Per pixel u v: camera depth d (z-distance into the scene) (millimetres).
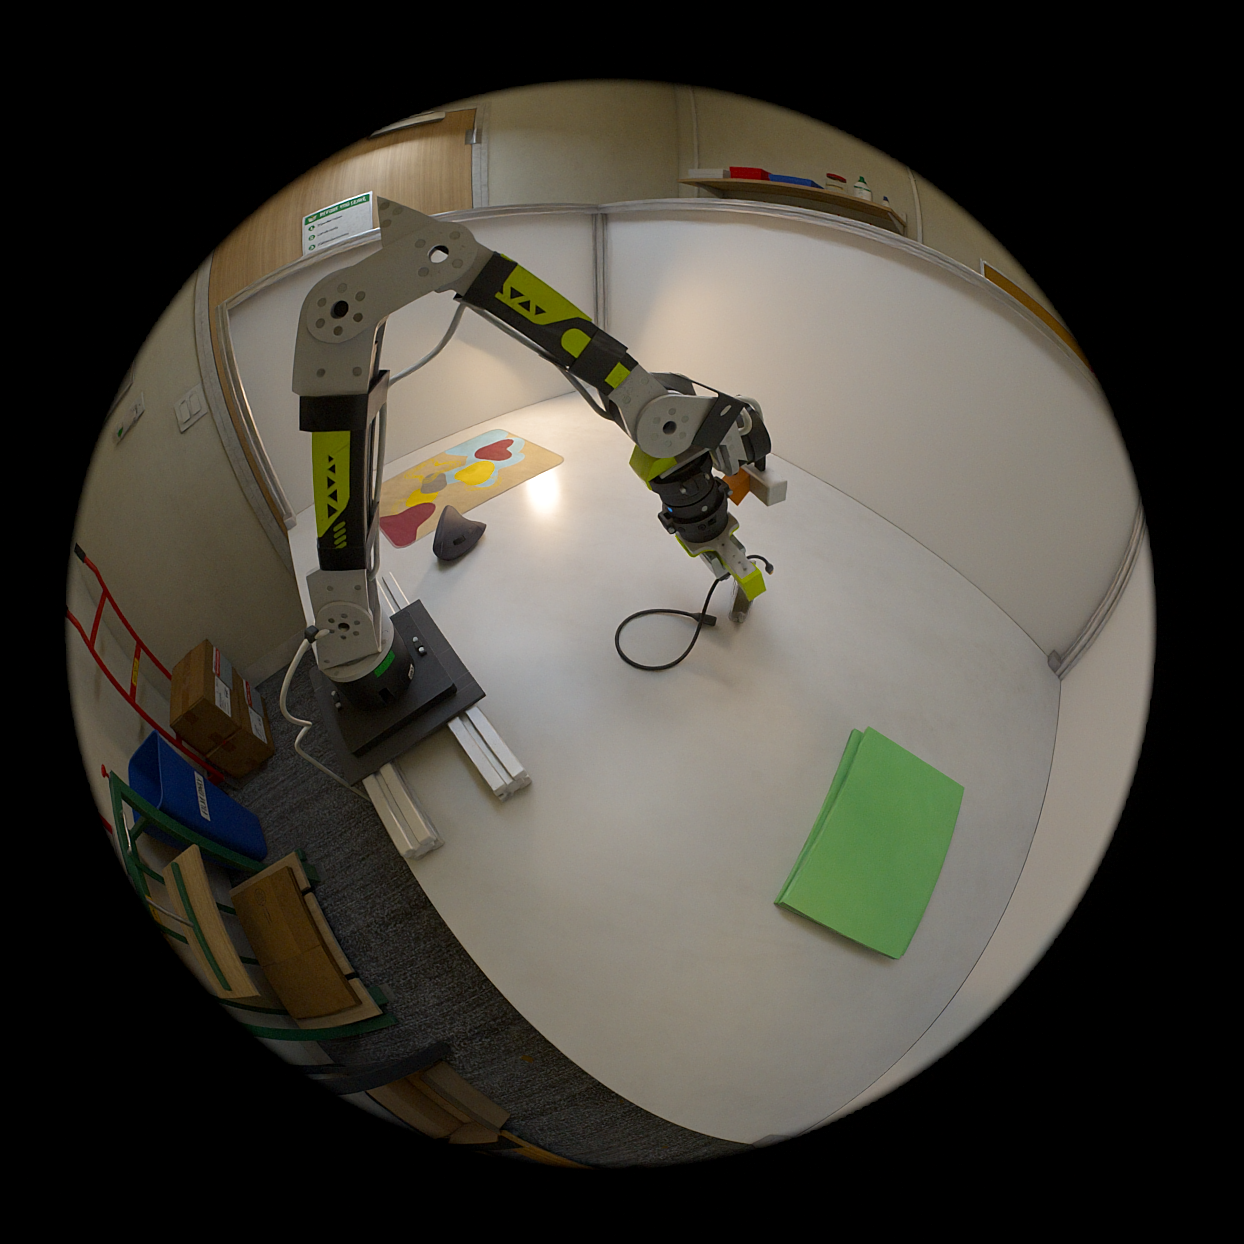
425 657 442
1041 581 459
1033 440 357
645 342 940
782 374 723
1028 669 475
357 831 1016
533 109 419
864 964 261
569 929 317
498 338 849
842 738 436
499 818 388
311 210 399
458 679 441
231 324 360
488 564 626
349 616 312
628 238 732
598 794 407
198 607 968
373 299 151
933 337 419
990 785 364
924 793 353
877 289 440
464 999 724
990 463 465
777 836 370
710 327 774
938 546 646
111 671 551
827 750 428
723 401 278
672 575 606
